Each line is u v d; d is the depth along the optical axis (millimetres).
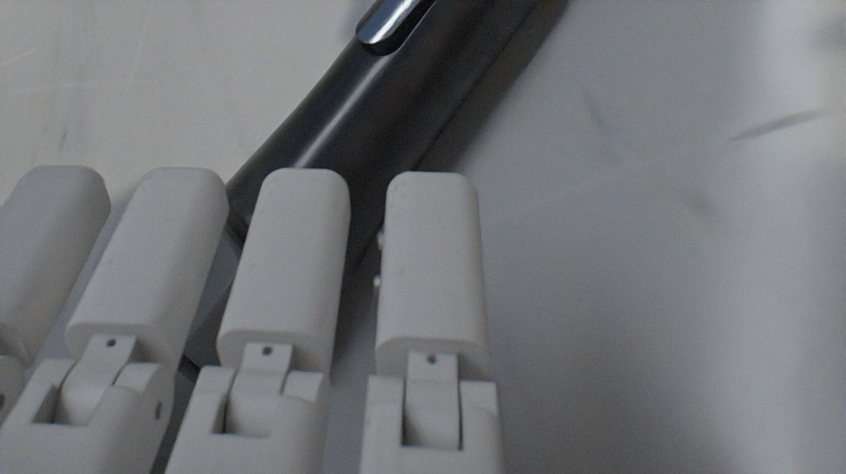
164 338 88
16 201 107
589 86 166
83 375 83
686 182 144
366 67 162
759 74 146
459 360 85
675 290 136
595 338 139
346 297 174
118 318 88
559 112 167
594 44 170
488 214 164
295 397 78
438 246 95
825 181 131
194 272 98
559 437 134
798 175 134
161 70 267
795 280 126
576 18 177
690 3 162
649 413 128
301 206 102
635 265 142
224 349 88
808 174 133
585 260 147
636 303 138
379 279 100
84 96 288
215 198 108
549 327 145
